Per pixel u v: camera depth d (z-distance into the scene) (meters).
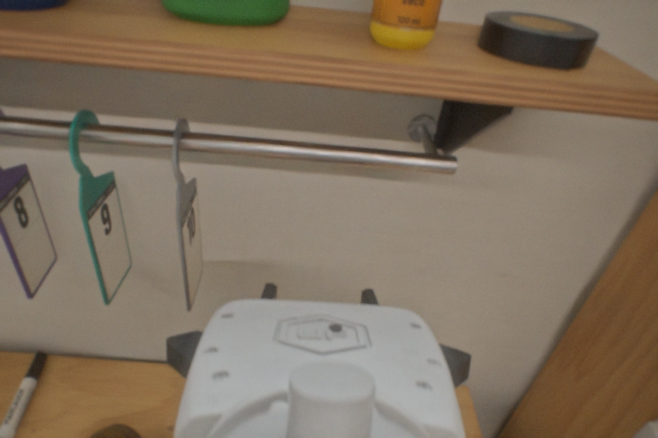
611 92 0.280
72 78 0.427
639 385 0.468
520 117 0.442
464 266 0.560
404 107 0.438
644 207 0.502
